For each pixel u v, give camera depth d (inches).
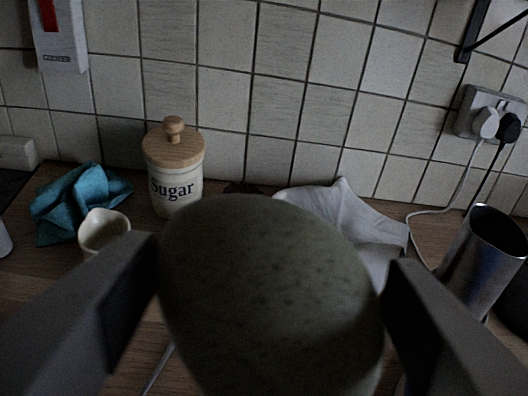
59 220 19.45
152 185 21.02
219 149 24.90
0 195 21.27
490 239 18.61
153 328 16.52
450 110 23.67
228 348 2.77
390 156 25.75
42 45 18.70
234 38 20.58
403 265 3.55
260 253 2.95
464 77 22.25
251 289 2.80
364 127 24.26
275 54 21.20
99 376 2.58
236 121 23.72
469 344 2.43
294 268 2.91
